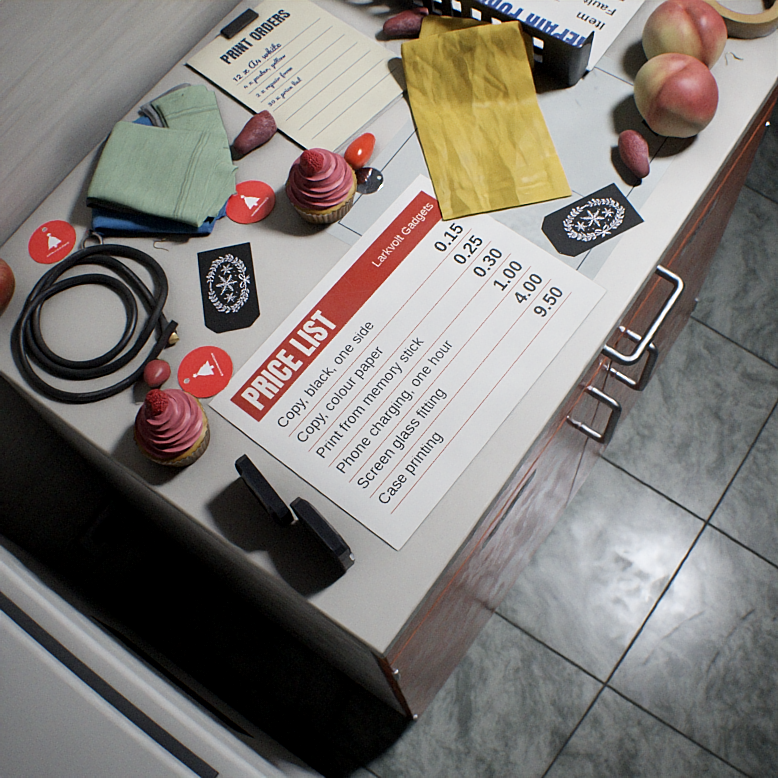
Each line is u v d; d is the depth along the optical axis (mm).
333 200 911
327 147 972
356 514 830
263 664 1677
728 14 986
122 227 943
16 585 829
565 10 1015
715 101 906
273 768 877
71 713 746
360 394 872
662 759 1569
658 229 918
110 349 907
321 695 1650
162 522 1312
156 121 996
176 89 1003
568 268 906
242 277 925
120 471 1062
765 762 1552
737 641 1635
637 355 983
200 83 1022
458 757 1596
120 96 995
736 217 1953
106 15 908
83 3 872
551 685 1631
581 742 1591
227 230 947
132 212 944
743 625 1644
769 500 1726
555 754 1587
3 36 813
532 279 904
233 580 1364
